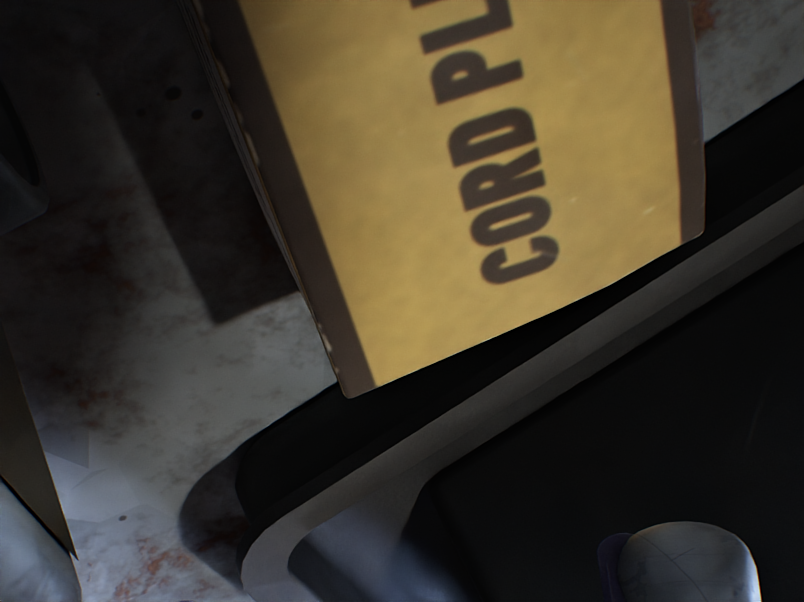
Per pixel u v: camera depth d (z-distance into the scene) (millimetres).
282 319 354
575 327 341
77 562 388
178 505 385
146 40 295
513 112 267
